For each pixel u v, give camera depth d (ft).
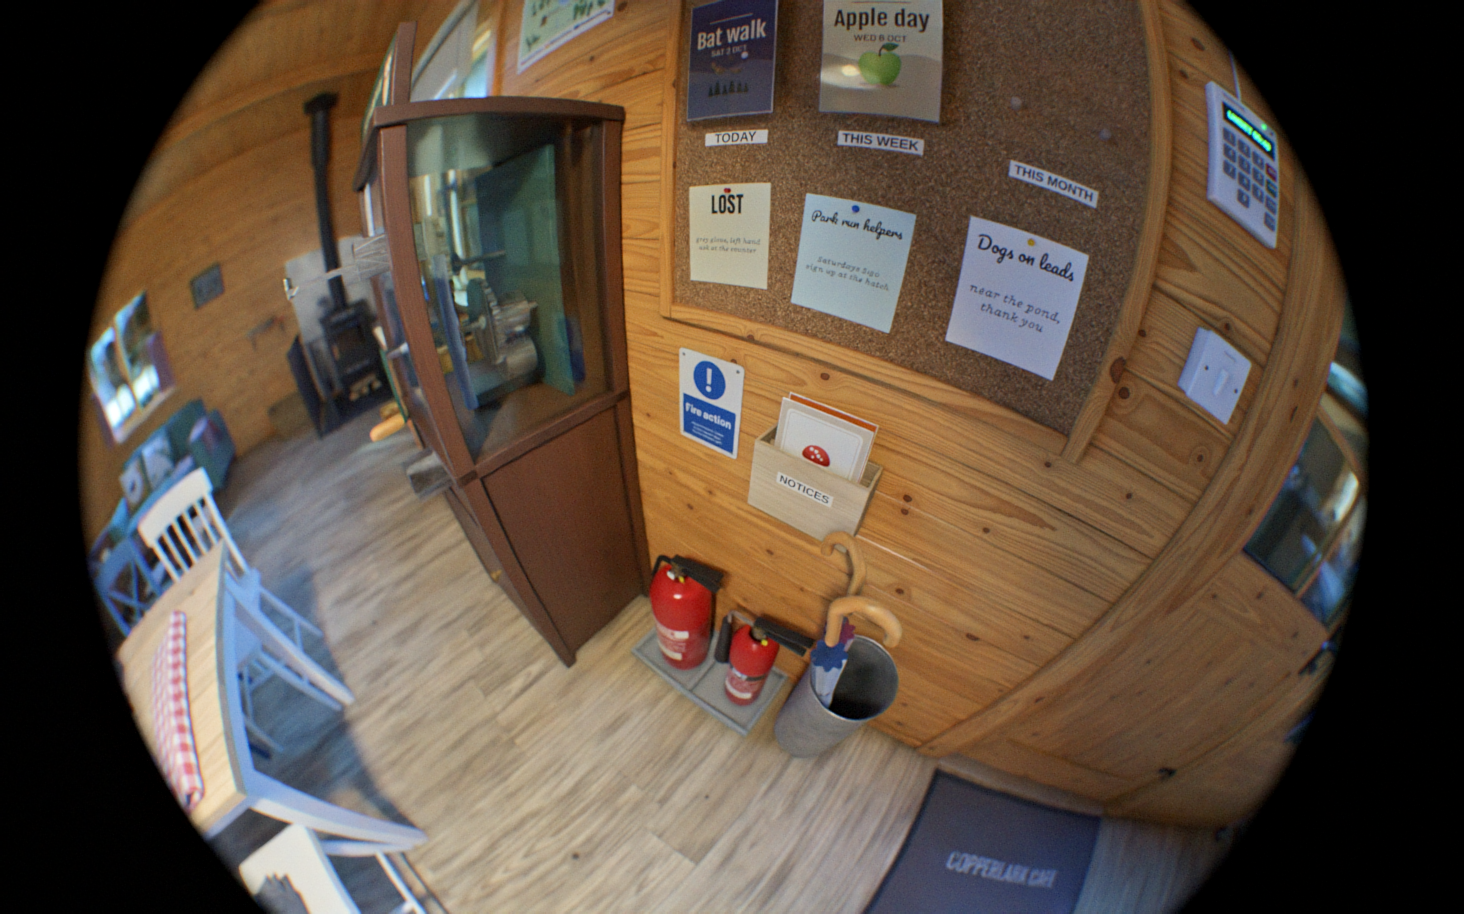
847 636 1.995
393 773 1.941
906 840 1.995
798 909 1.567
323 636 2.834
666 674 3.425
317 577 3.494
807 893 1.698
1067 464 1.228
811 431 1.841
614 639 3.817
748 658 2.562
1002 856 1.542
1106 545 1.188
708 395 2.368
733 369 2.152
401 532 4.584
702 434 2.571
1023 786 2.125
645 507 3.565
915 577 2.029
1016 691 1.778
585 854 1.909
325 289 6.625
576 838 2.023
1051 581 1.456
